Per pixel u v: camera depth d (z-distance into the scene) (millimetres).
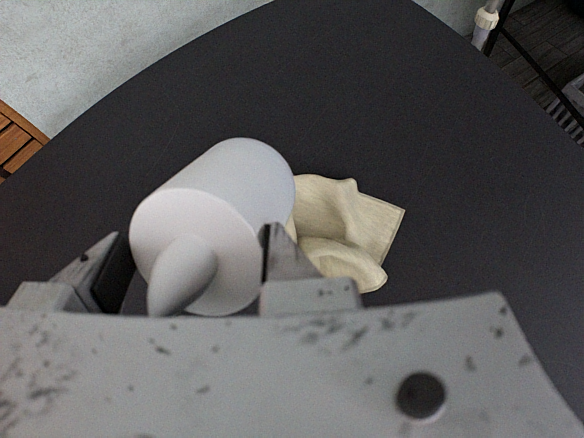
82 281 74
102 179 431
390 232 347
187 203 88
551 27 1426
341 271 337
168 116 451
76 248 399
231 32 499
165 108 458
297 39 470
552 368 267
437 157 370
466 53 422
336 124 404
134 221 94
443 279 322
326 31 469
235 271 95
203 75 470
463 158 365
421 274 328
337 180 350
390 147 383
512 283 307
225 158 111
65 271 77
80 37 595
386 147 384
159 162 424
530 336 283
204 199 87
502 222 331
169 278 78
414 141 381
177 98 461
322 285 64
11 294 391
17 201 453
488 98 390
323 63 444
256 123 421
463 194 350
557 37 1395
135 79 496
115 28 633
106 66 702
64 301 64
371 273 314
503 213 335
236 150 121
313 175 353
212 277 92
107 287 83
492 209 339
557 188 333
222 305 102
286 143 404
